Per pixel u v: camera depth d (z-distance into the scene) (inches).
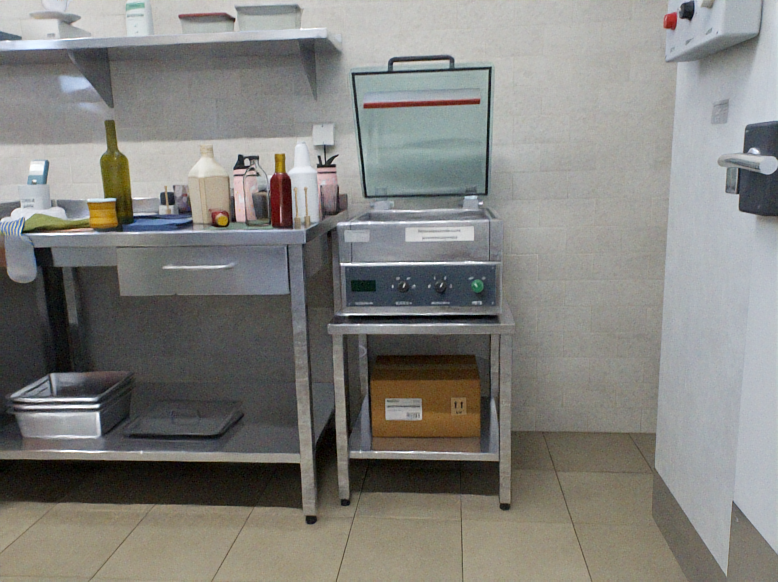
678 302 67.76
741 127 52.88
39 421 82.99
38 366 98.10
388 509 80.58
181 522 79.11
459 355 93.01
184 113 97.83
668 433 71.37
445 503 81.61
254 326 103.41
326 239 93.00
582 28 90.21
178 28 95.48
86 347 106.91
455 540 73.69
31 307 96.58
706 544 61.09
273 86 95.77
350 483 82.08
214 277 72.38
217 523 78.62
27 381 95.60
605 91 91.52
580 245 96.00
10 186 102.72
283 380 104.76
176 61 96.43
